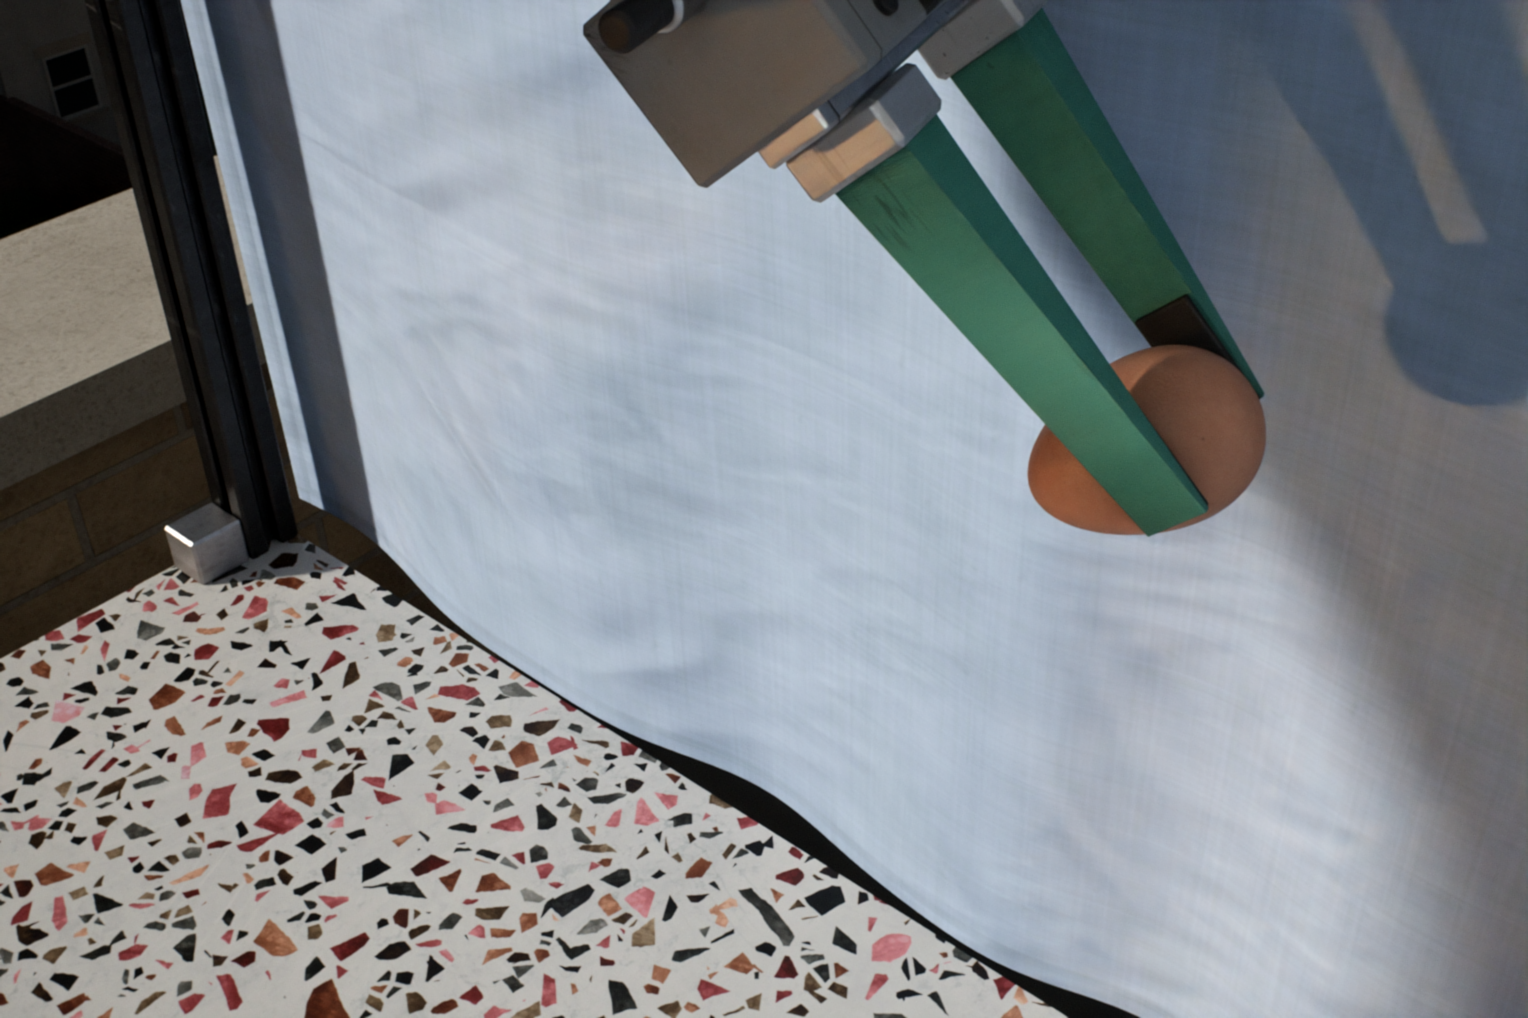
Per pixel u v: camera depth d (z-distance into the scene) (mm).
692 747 807
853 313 611
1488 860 524
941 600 636
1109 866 650
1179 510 396
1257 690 567
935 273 378
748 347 658
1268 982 618
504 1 645
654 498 731
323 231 840
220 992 709
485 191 709
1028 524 584
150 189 837
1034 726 629
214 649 884
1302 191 474
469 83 685
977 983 701
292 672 868
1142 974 672
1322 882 577
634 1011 695
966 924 710
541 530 793
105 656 883
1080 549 577
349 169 788
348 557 1781
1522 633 482
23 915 745
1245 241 491
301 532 1722
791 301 630
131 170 833
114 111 817
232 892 752
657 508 733
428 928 733
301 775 809
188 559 922
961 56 417
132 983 714
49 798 802
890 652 674
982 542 604
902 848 721
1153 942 659
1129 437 388
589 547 772
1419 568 499
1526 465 461
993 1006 692
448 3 674
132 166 830
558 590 806
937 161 367
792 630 721
